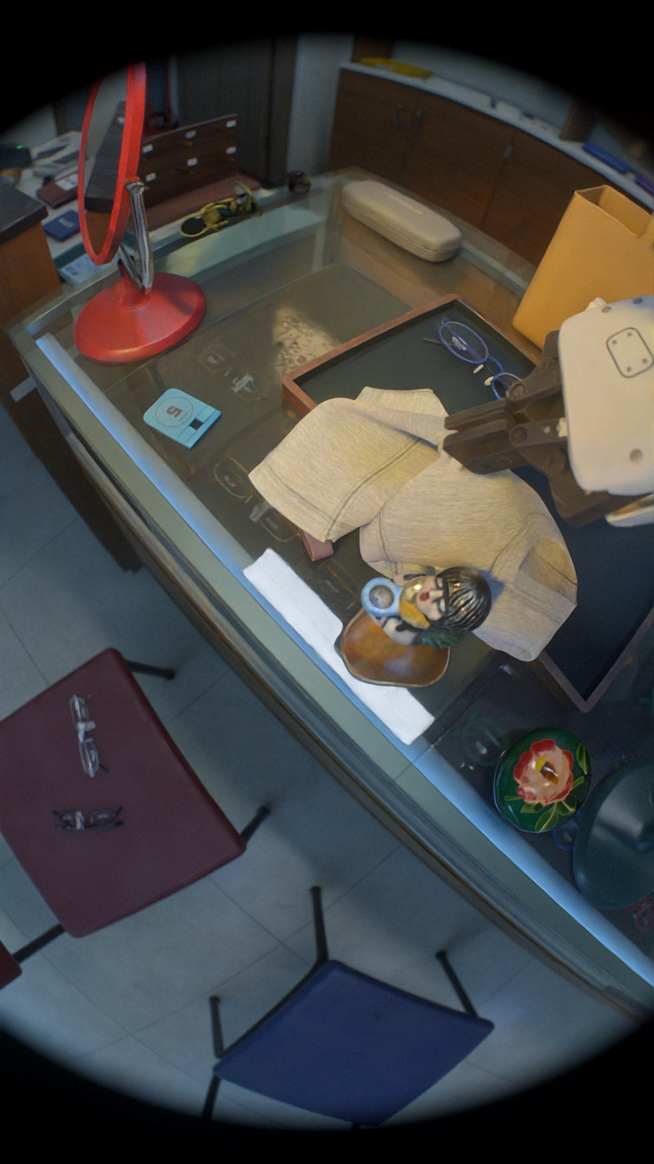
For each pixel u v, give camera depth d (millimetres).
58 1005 843
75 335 400
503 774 295
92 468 608
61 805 684
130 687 759
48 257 423
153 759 726
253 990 949
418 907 1059
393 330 412
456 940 1030
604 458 170
